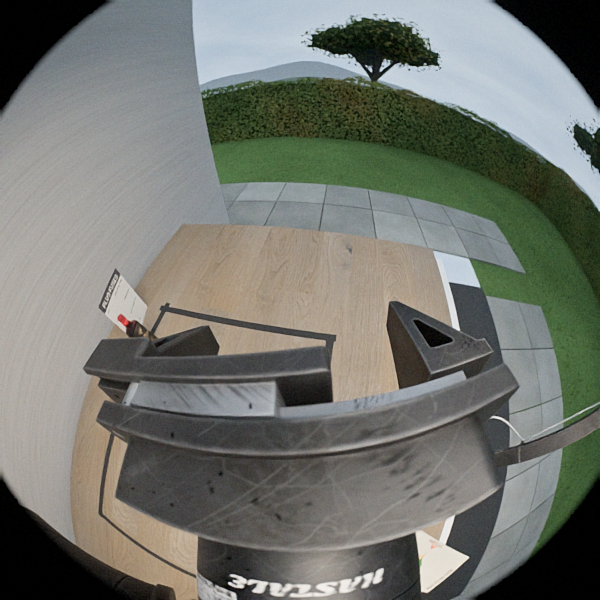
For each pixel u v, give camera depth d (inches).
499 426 36.13
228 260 30.65
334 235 33.34
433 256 30.50
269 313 25.11
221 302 26.20
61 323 15.99
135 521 8.31
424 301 25.43
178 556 6.60
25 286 9.59
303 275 28.45
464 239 85.39
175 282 28.51
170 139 30.60
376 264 29.42
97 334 23.02
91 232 20.08
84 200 17.20
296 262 29.91
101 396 17.54
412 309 3.57
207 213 52.26
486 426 37.52
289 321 24.42
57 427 11.21
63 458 9.60
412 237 84.34
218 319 24.72
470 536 15.07
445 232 87.91
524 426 32.60
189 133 35.34
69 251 16.65
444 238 84.97
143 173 27.35
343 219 91.44
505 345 51.56
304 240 32.71
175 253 32.43
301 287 27.27
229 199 106.97
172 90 24.03
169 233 39.04
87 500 7.06
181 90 26.26
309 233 33.73
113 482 10.91
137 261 31.30
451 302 25.28
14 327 7.53
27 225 8.51
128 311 21.54
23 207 7.05
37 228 10.32
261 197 105.80
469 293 65.76
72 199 15.00
